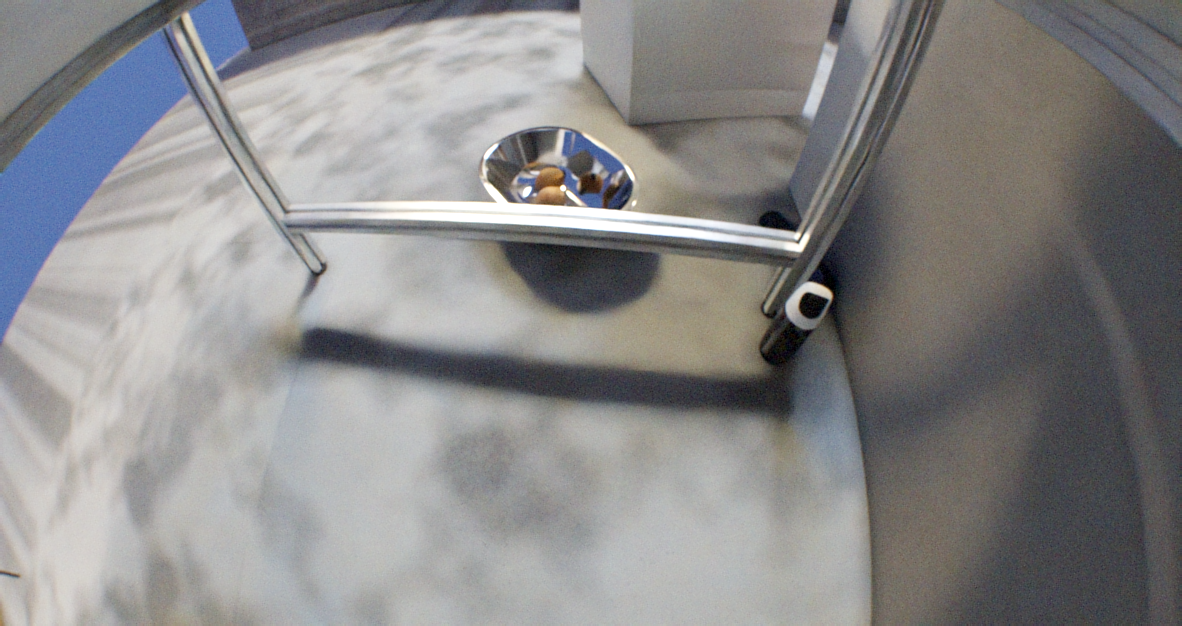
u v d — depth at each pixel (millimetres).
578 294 895
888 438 568
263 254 1042
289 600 527
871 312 671
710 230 693
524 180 1106
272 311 915
